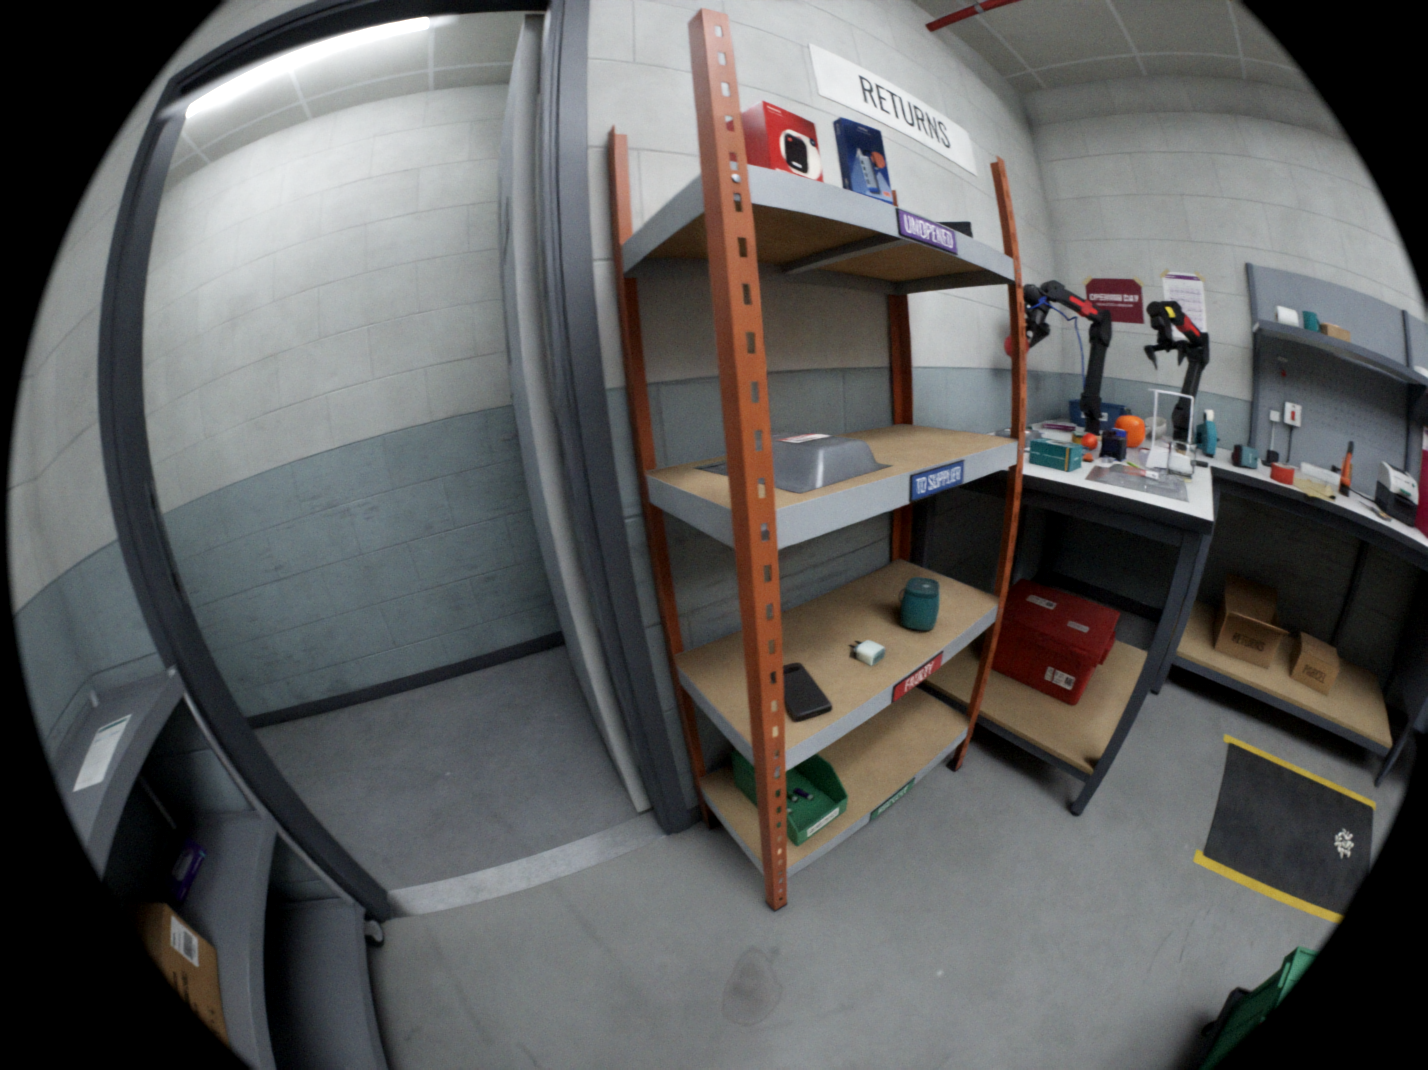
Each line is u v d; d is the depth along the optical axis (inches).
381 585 58.62
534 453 32.93
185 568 34.49
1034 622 43.94
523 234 25.23
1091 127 40.45
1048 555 77.90
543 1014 19.21
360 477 53.63
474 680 67.74
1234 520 42.19
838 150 19.76
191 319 27.13
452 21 24.57
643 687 34.02
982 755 44.88
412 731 53.87
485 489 65.68
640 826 41.57
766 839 26.85
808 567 41.08
